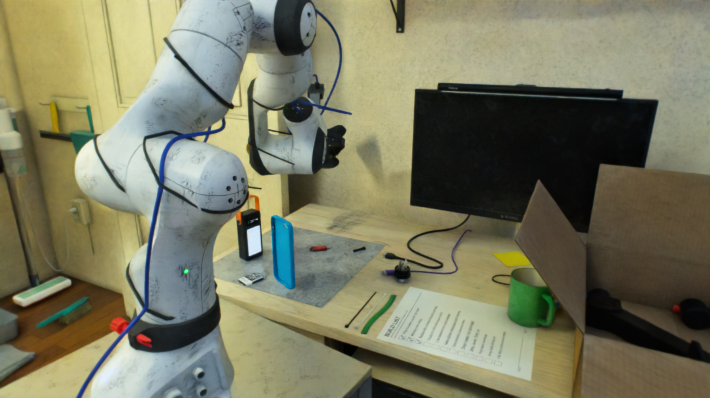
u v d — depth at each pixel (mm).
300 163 1061
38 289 2350
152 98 594
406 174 1504
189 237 575
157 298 609
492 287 1056
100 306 2320
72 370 739
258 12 708
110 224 2308
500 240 1311
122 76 1720
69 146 2279
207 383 663
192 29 608
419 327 905
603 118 1012
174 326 621
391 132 1486
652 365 625
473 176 1181
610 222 958
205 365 653
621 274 973
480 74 1313
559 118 1052
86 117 2157
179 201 539
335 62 1506
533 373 780
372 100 1485
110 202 599
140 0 1569
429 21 1336
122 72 1714
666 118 1145
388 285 1063
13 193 2223
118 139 588
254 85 942
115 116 1795
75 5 1792
